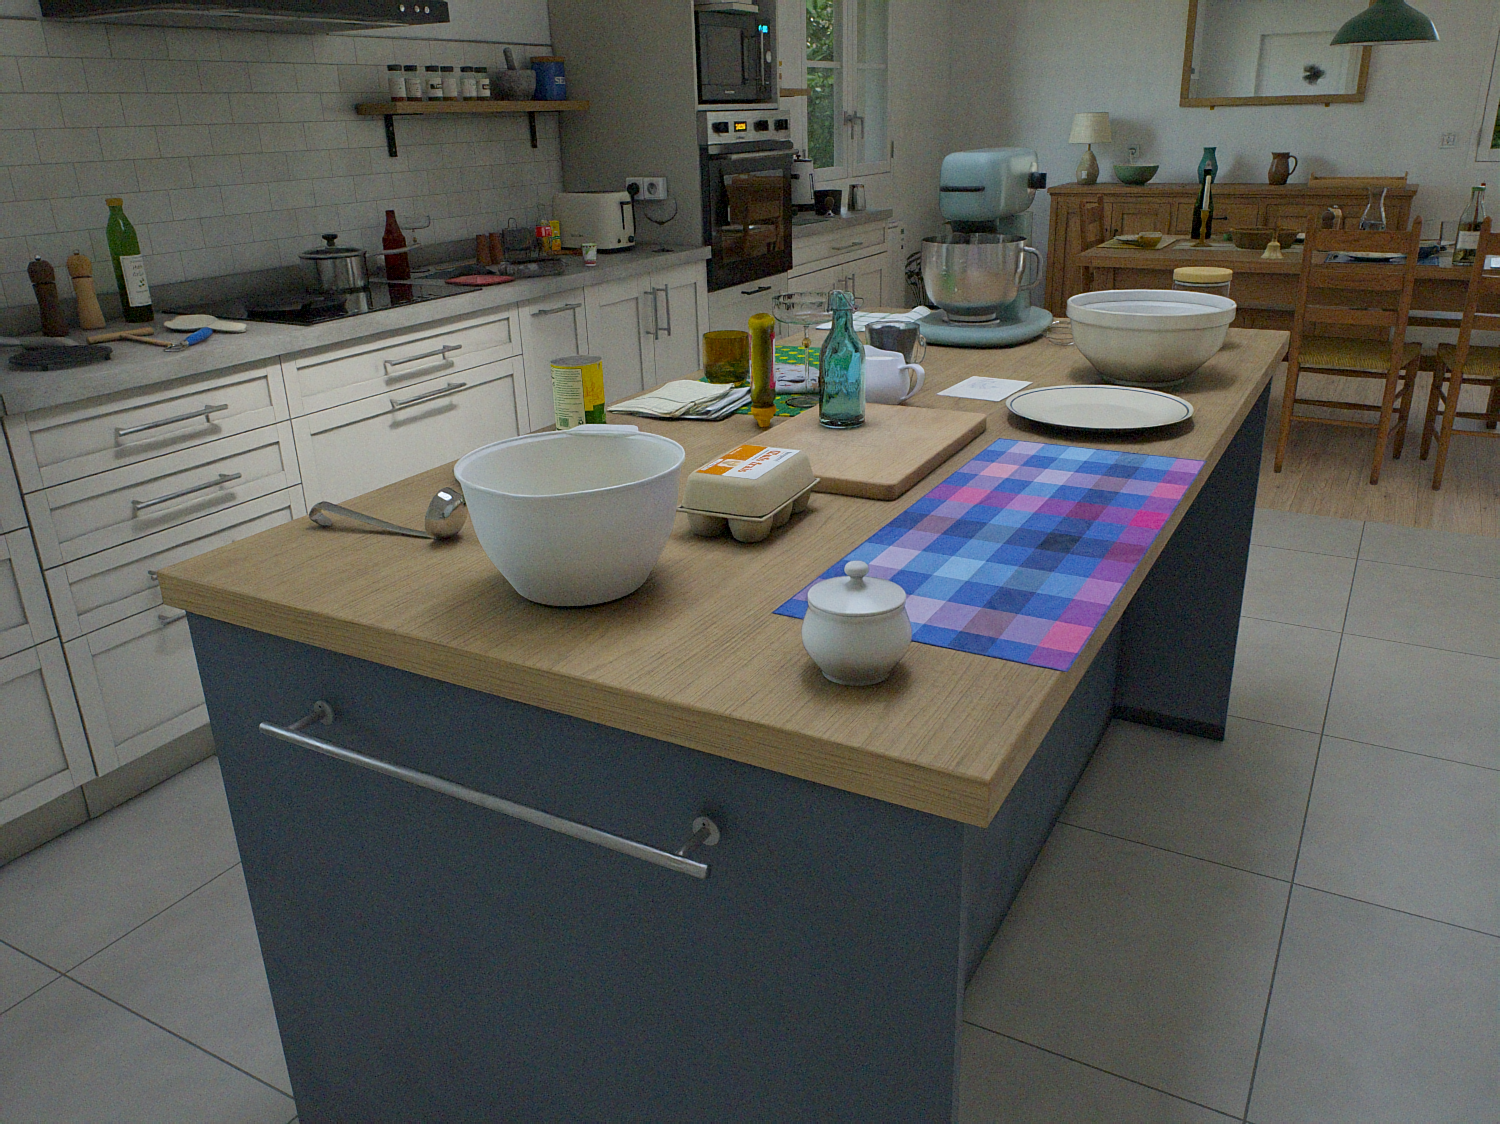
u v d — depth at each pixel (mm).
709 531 1241
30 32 2554
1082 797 2383
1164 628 2554
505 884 1101
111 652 2316
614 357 3640
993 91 7186
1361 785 2397
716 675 943
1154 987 1867
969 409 1746
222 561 1221
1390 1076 1686
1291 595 3319
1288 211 6187
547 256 3462
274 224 3168
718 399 1788
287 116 3152
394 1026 1283
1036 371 1982
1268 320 6409
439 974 1206
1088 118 6704
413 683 1070
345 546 1254
